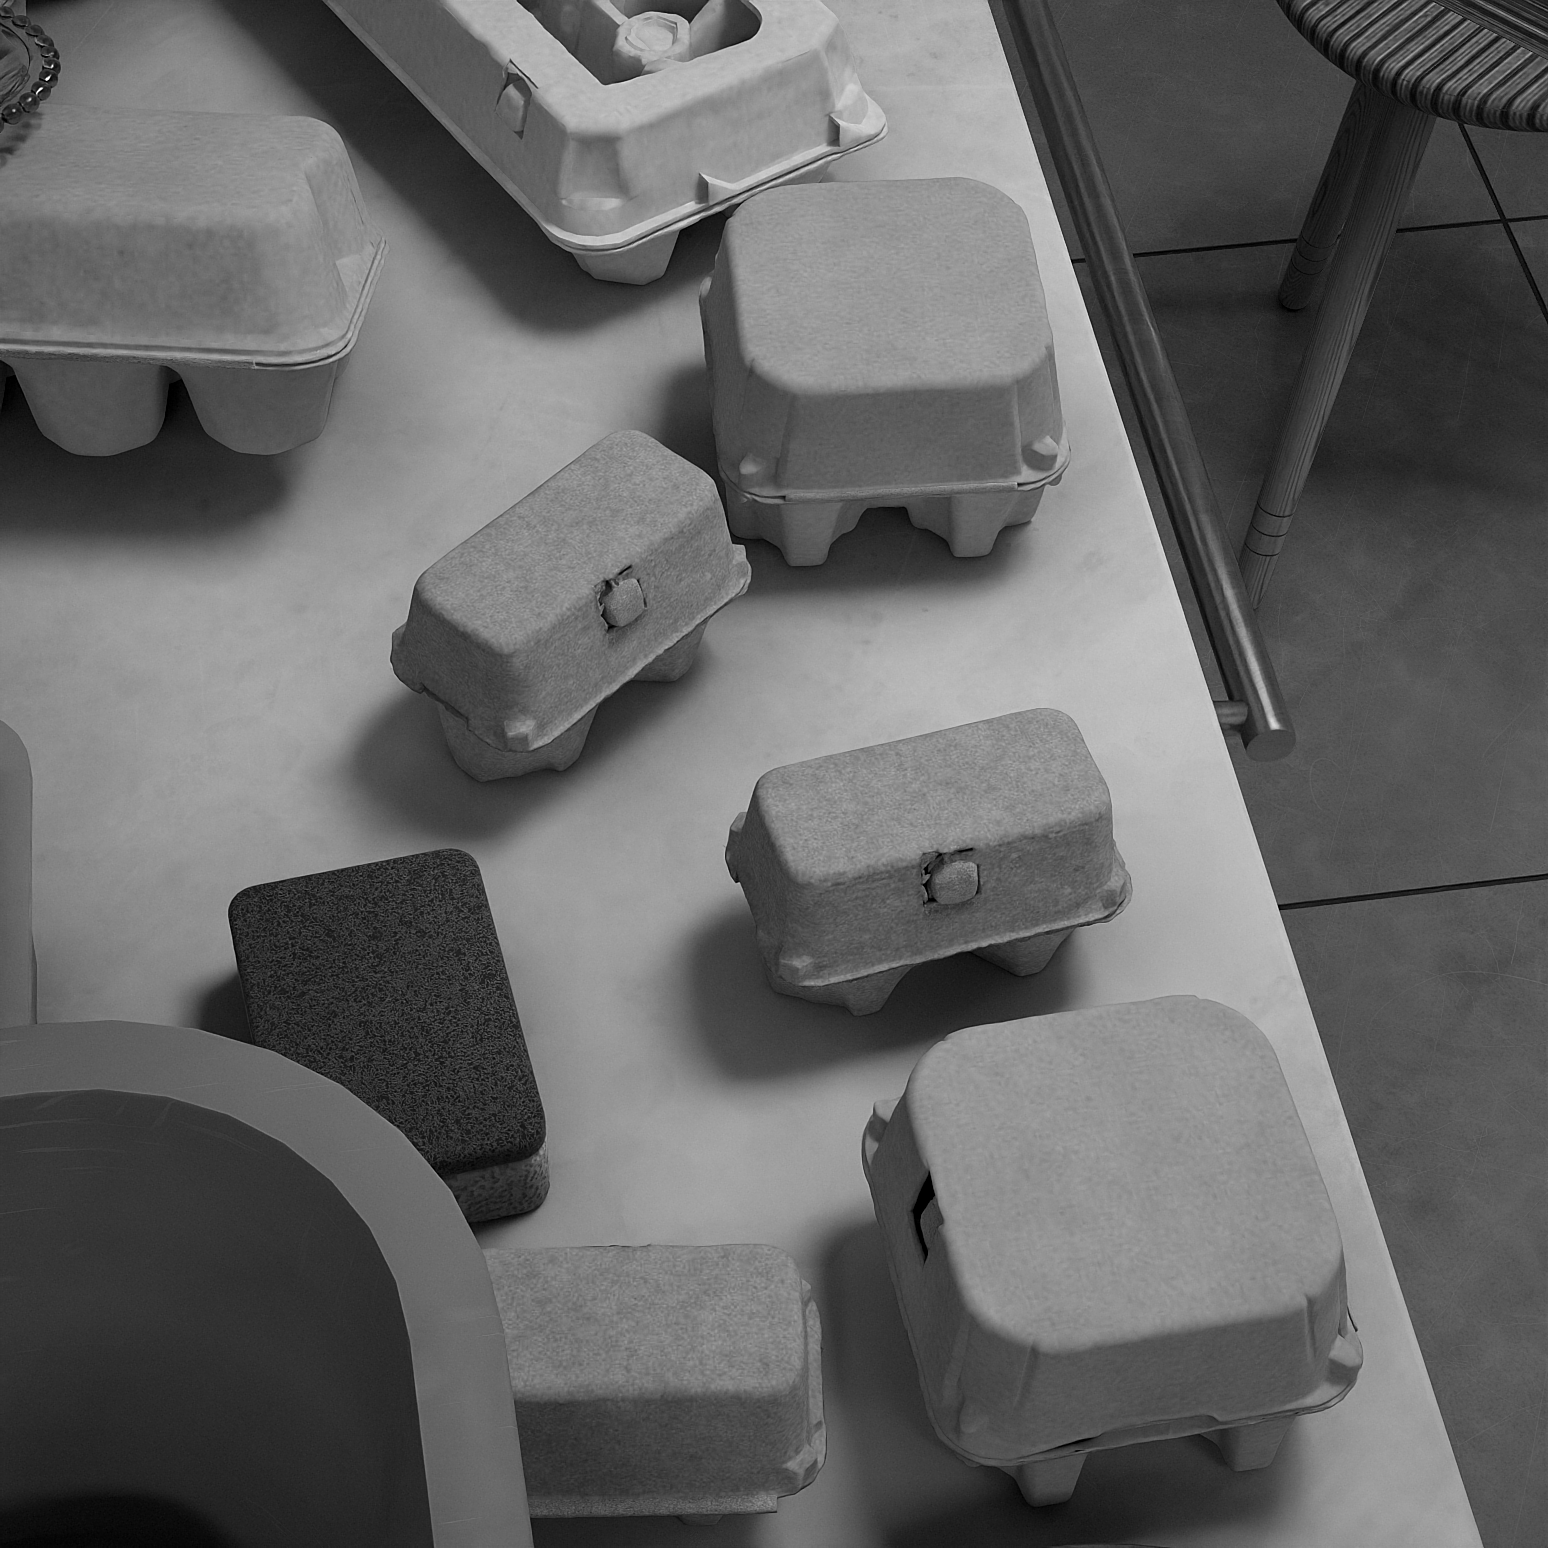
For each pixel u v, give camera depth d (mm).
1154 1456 772
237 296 908
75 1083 655
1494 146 2482
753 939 868
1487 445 2276
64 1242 682
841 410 904
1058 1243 725
